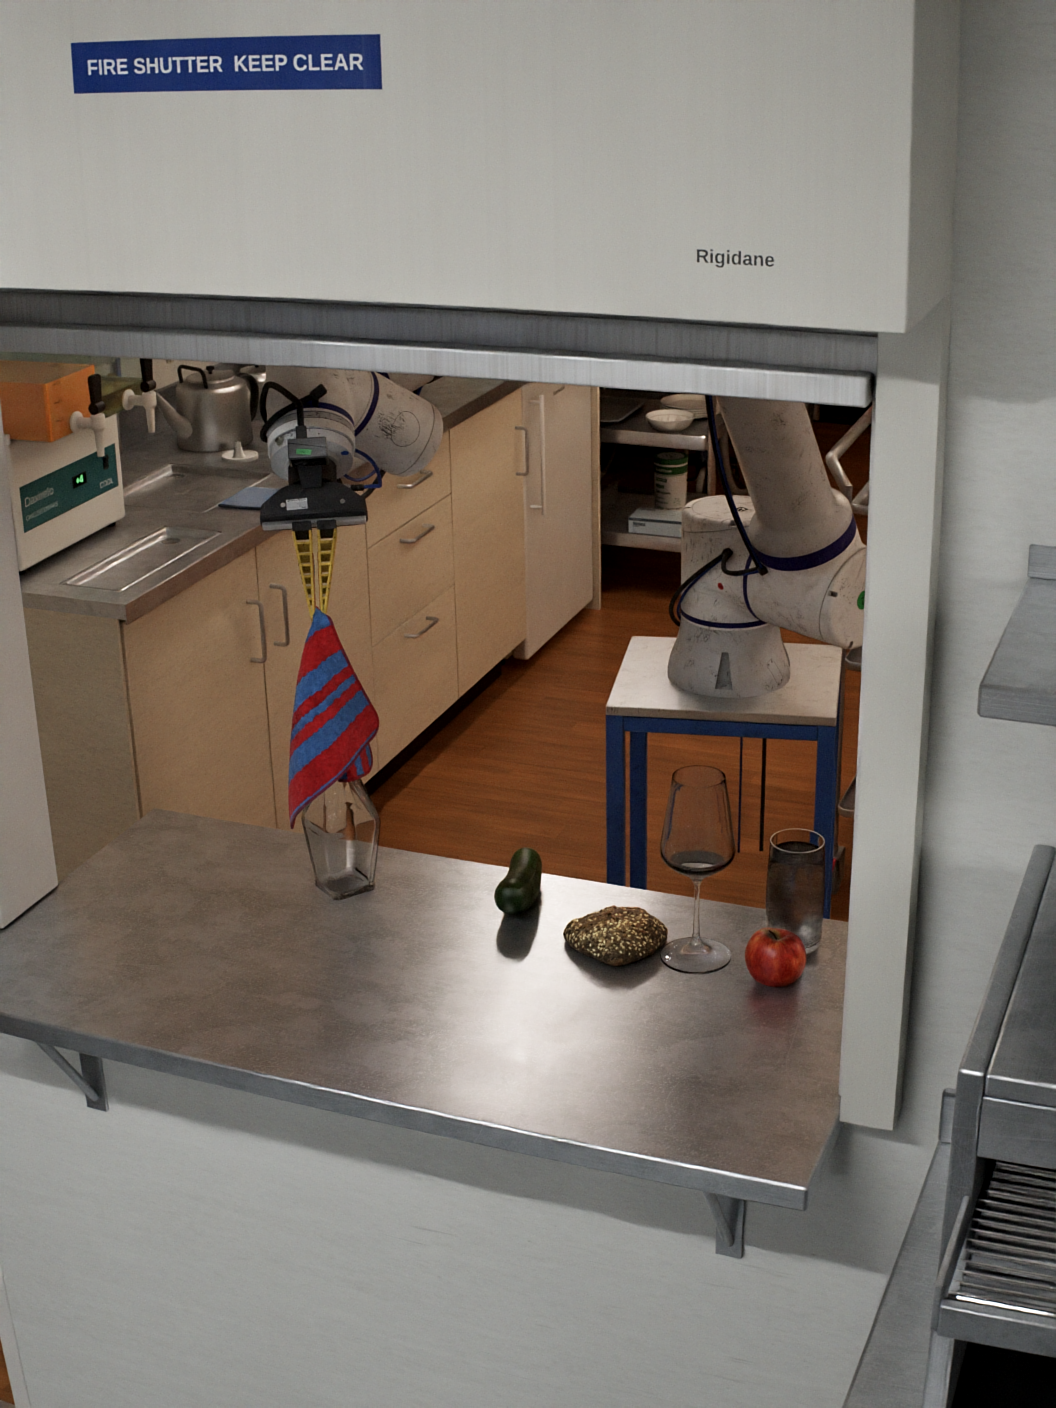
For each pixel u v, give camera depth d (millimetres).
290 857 2489
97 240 1679
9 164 1684
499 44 1482
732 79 1426
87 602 3501
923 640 1706
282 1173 2288
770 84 1417
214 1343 2451
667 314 1514
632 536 6020
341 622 4361
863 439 7890
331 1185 2265
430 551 4774
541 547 5522
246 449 4452
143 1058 2080
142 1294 2467
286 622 4041
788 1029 2086
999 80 1546
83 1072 2343
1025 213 1578
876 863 1802
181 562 3688
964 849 1810
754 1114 1938
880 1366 1611
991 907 1821
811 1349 2094
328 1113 2224
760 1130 1912
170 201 1639
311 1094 2007
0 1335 2613
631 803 3437
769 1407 2147
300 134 1572
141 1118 2343
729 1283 2101
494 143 1514
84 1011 2142
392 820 4683
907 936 1818
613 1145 1895
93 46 1611
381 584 4534
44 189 1680
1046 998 1442
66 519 3732
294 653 4166
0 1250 2545
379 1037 2088
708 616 3063
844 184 1425
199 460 4374
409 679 4751
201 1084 2283
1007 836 1789
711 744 5066
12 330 1924
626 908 2261
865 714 1752
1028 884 1612
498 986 2183
